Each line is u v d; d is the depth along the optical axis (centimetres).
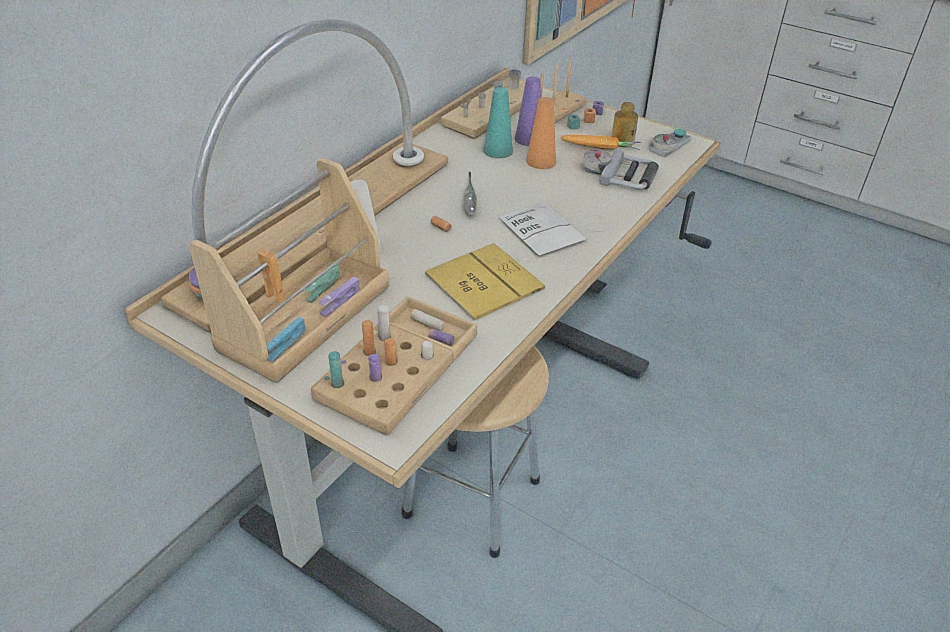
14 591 160.0
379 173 188.6
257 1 153.3
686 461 227.0
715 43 311.9
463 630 188.7
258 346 137.1
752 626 190.7
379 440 132.1
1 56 118.5
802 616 192.8
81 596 176.3
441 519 211.4
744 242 305.5
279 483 174.7
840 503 217.3
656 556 204.3
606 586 197.8
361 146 196.3
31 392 145.3
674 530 210.1
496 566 201.4
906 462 228.1
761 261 296.8
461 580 198.3
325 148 185.7
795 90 304.2
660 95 336.8
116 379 160.6
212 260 129.8
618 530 209.8
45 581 165.8
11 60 119.9
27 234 132.8
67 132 131.7
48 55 124.2
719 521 212.4
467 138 206.4
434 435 133.1
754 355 259.6
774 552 205.7
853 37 283.1
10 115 122.9
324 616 190.7
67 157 133.4
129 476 174.2
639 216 181.6
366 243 156.1
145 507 182.3
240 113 160.5
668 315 273.4
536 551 204.7
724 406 242.9
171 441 180.9
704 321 271.5
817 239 307.7
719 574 200.8
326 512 212.4
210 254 129.2
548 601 194.6
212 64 150.3
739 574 200.9
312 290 154.3
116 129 138.9
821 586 198.8
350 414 134.5
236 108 159.2
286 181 179.1
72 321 146.7
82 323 148.7
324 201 155.9
